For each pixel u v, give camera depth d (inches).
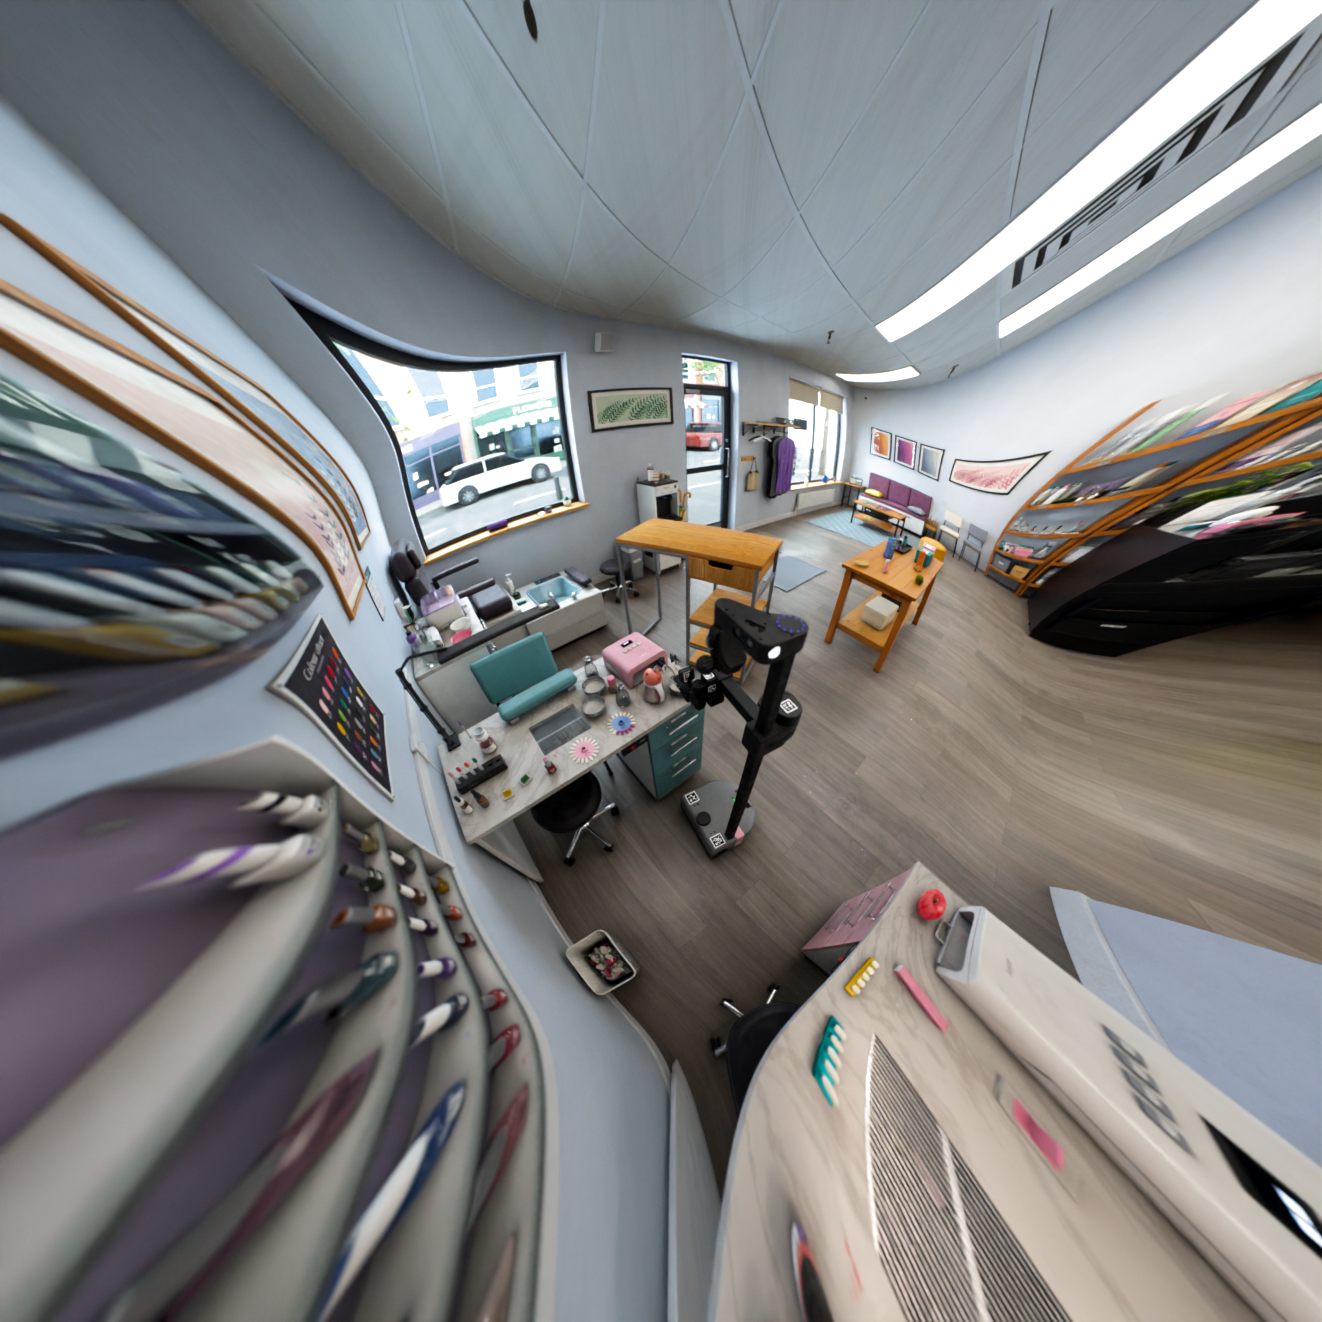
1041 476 125.04
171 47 44.95
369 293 51.62
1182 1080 18.42
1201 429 105.48
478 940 19.64
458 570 96.29
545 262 54.32
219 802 10.21
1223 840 53.38
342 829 13.37
